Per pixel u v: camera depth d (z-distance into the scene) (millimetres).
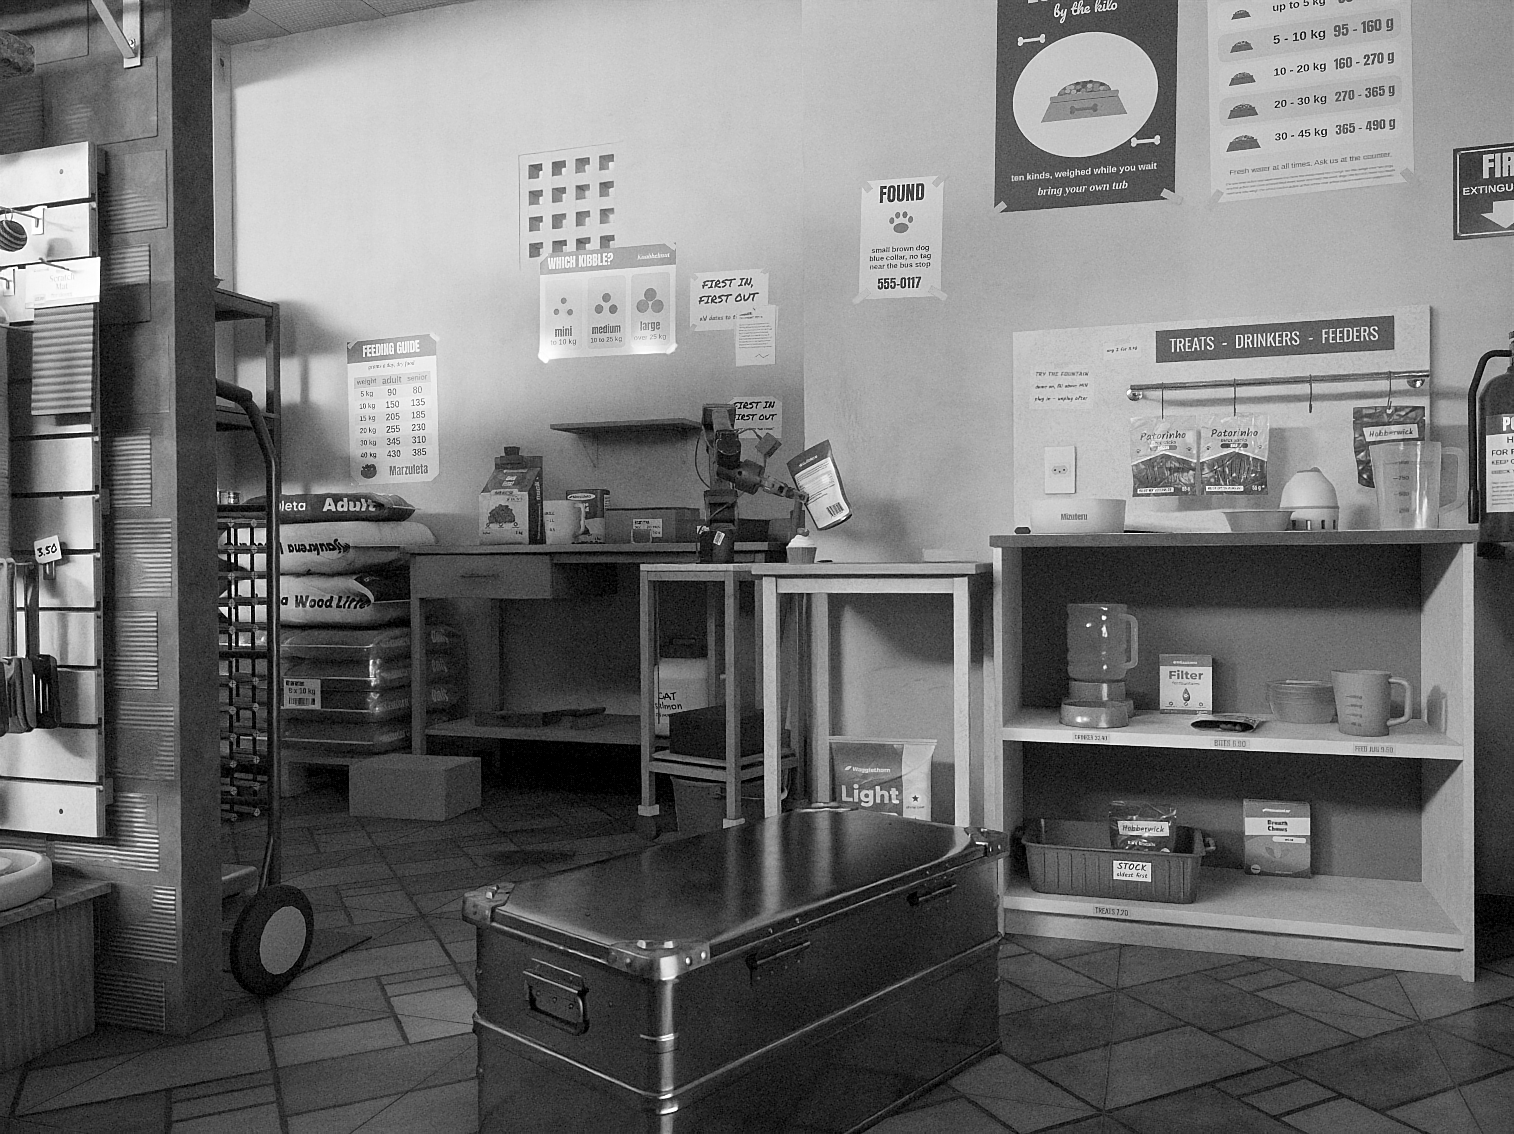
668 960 1369
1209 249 2734
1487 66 2549
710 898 1607
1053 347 2828
